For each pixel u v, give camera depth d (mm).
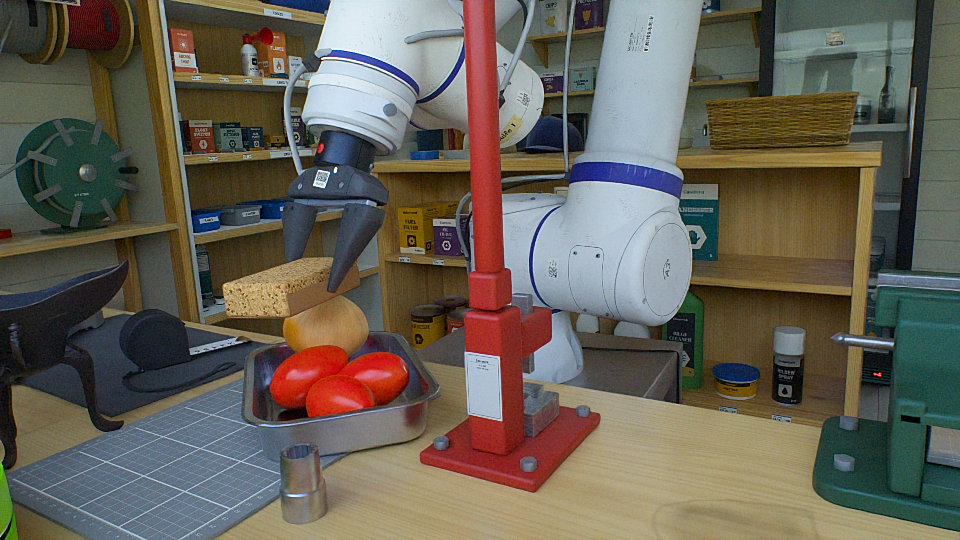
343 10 583
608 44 936
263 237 3280
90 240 2158
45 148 2143
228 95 3054
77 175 2218
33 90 2368
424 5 598
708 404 1596
